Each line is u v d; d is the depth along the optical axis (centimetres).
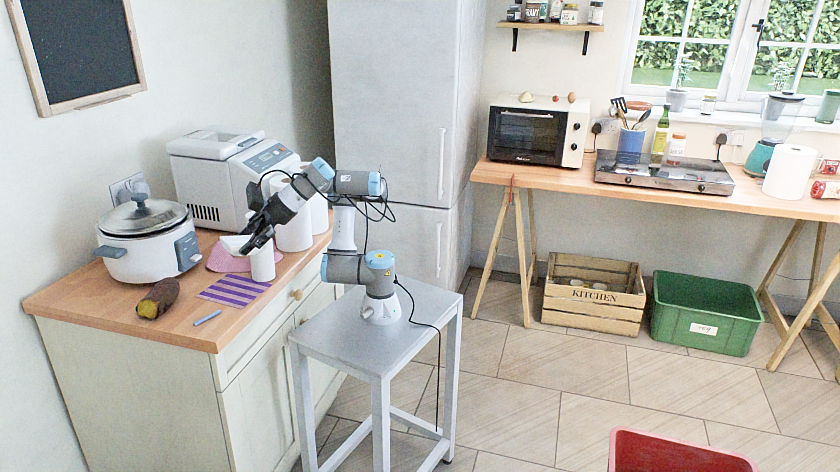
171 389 150.7
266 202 134.4
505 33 293.0
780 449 224.9
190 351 141.9
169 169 200.7
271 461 181.2
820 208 231.4
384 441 158.4
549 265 307.7
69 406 168.3
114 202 177.3
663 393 253.5
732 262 310.8
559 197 322.9
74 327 151.1
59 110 152.7
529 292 330.8
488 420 236.6
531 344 284.9
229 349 147.7
